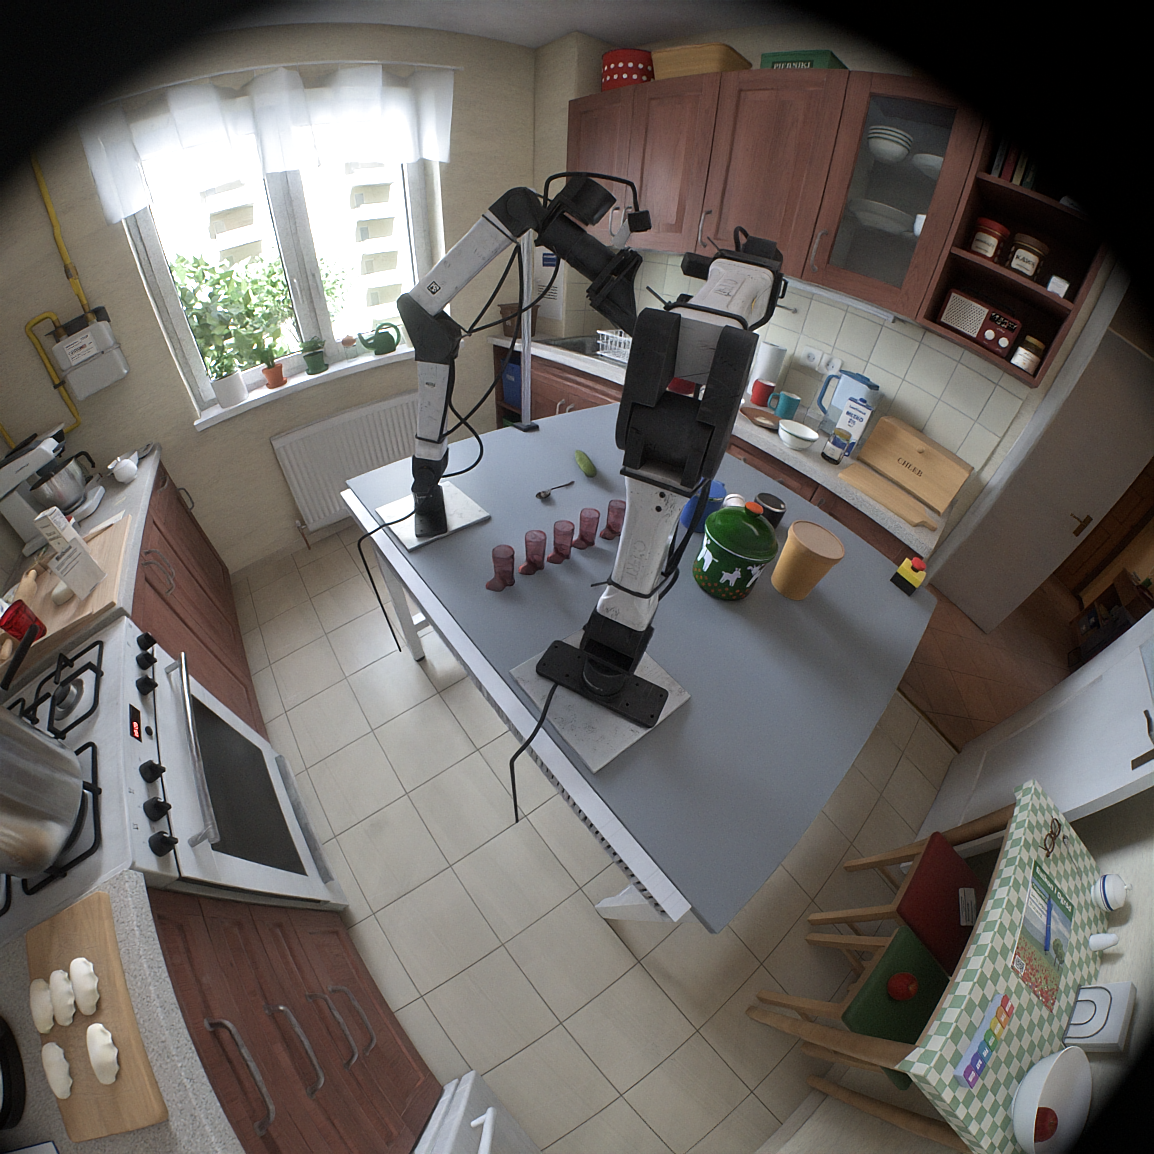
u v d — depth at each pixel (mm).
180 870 467
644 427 283
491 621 678
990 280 432
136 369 974
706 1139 685
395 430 1891
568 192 334
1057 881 409
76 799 366
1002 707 1501
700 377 265
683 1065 834
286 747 1420
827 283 747
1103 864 418
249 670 1502
